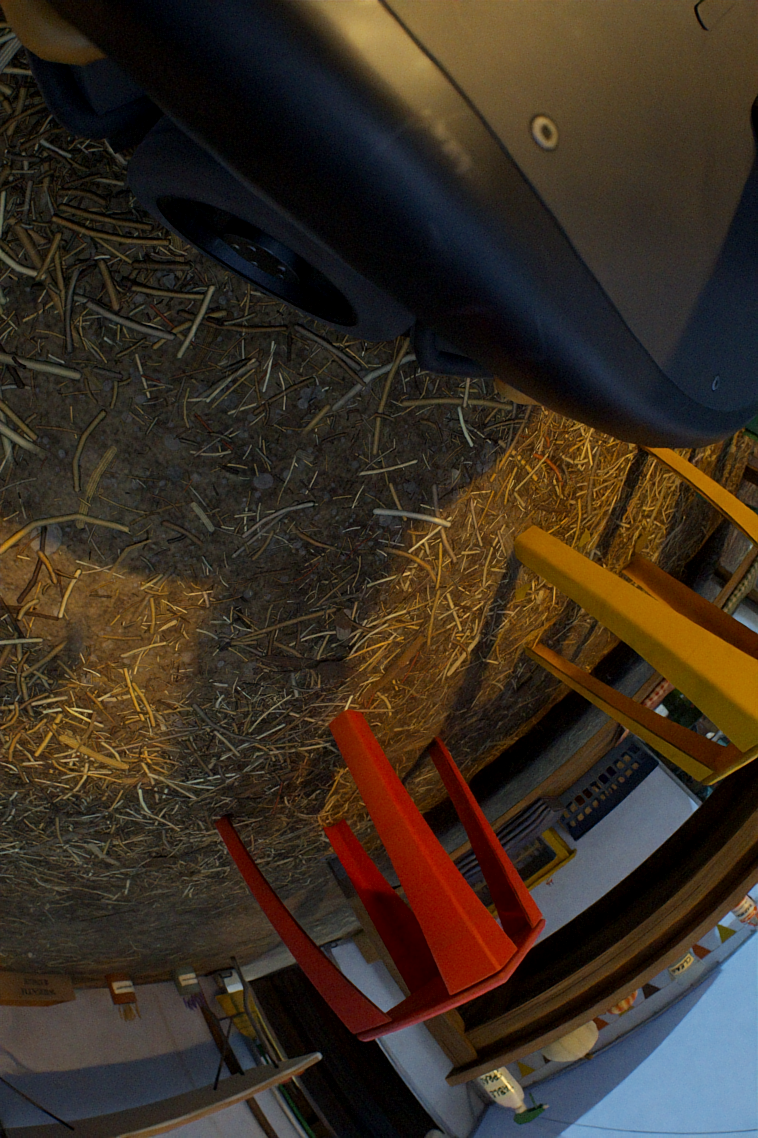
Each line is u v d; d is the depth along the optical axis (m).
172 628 0.366
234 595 0.385
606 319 0.083
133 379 0.238
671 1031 1.432
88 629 0.315
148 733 0.419
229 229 0.148
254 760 0.549
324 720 0.581
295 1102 2.864
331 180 0.051
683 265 0.084
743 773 1.155
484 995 0.864
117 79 0.061
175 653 0.383
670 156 0.059
